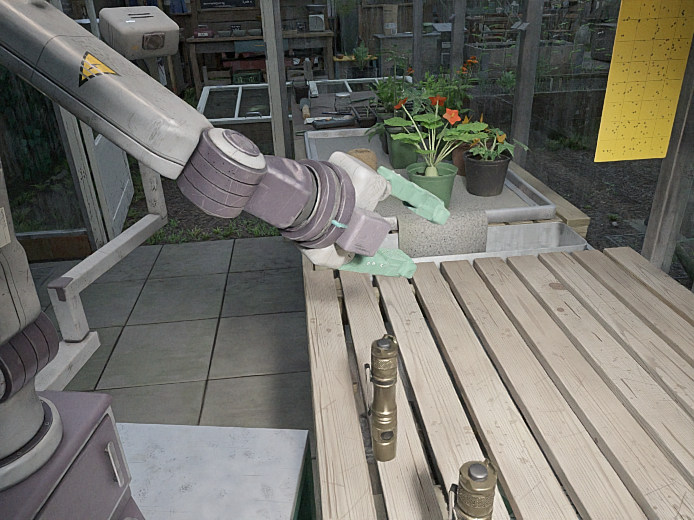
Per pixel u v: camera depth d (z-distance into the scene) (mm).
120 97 331
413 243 1087
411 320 810
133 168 4470
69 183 4055
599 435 595
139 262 2864
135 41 741
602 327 777
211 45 5925
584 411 627
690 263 2350
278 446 848
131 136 338
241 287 2581
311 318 826
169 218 3424
